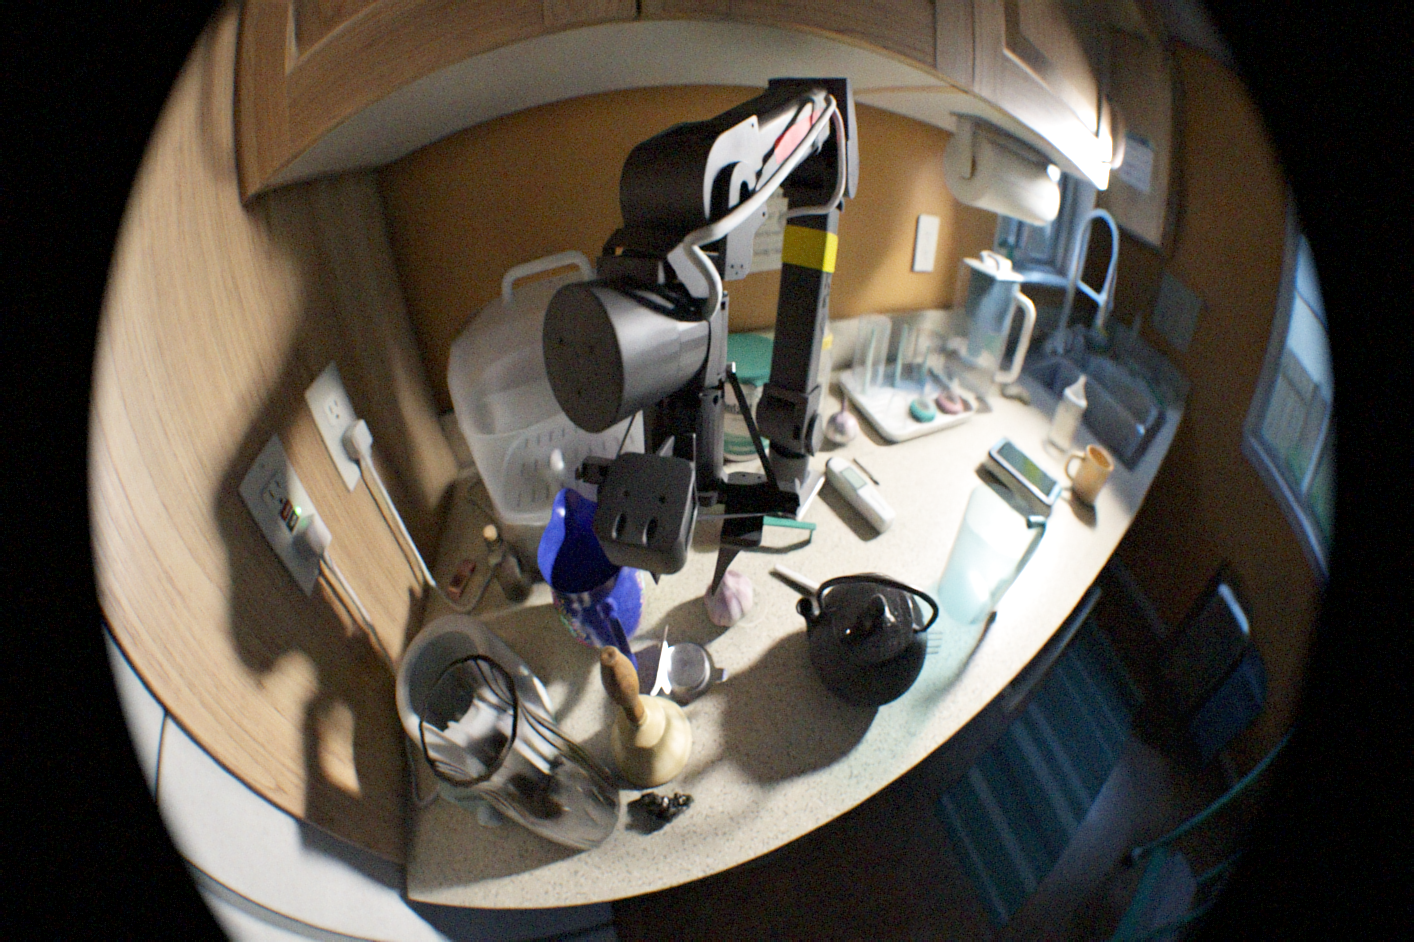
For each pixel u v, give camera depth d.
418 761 0.275
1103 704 0.852
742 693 0.356
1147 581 1.026
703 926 0.689
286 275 0.185
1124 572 1.184
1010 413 0.684
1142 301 0.907
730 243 0.184
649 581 0.457
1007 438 0.569
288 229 0.176
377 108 0.158
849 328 0.757
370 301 0.359
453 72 0.177
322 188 0.221
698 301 0.184
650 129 0.474
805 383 0.423
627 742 0.277
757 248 0.625
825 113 0.227
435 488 0.519
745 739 0.323
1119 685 0.869
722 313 0.216
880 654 0.301
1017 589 0.397
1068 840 0.572
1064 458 0.570
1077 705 0.904
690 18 0.203
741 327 0.704
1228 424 0.494
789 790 0.285
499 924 0.289
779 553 0.479
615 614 0.314
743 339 0.612
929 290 0.794
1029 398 0.699
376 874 0.154
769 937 0.655
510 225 0.479
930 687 0.335
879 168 0.603
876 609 0.303
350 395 0.313
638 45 0.252
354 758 0.193
